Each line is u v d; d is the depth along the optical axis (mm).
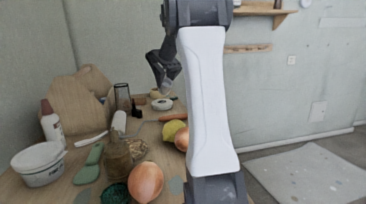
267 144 1807
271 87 1615
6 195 409
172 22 232
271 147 1829
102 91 1004
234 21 1343
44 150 454
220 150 219
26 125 672
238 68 1474
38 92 771
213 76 225
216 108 222
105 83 995
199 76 225
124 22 1256
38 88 774
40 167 409
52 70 913
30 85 721
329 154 1598
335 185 1328
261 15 1359
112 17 1229
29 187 430
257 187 1344
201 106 222
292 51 1550
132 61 1351
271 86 1611
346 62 1738
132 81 1397
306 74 1665
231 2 233
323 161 1562
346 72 1779
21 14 711
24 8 734
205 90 222
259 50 1451
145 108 914
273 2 1351
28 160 416
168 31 248
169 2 222
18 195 408
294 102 1737
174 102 990
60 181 445
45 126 523
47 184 437
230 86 1509
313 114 1838
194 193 208
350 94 1891
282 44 1504
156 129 693
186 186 231
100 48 1271
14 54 647
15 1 683
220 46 230
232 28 1356
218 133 220
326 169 1488
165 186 420
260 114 1681
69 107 636
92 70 956
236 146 1733
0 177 465
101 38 1253
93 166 484
